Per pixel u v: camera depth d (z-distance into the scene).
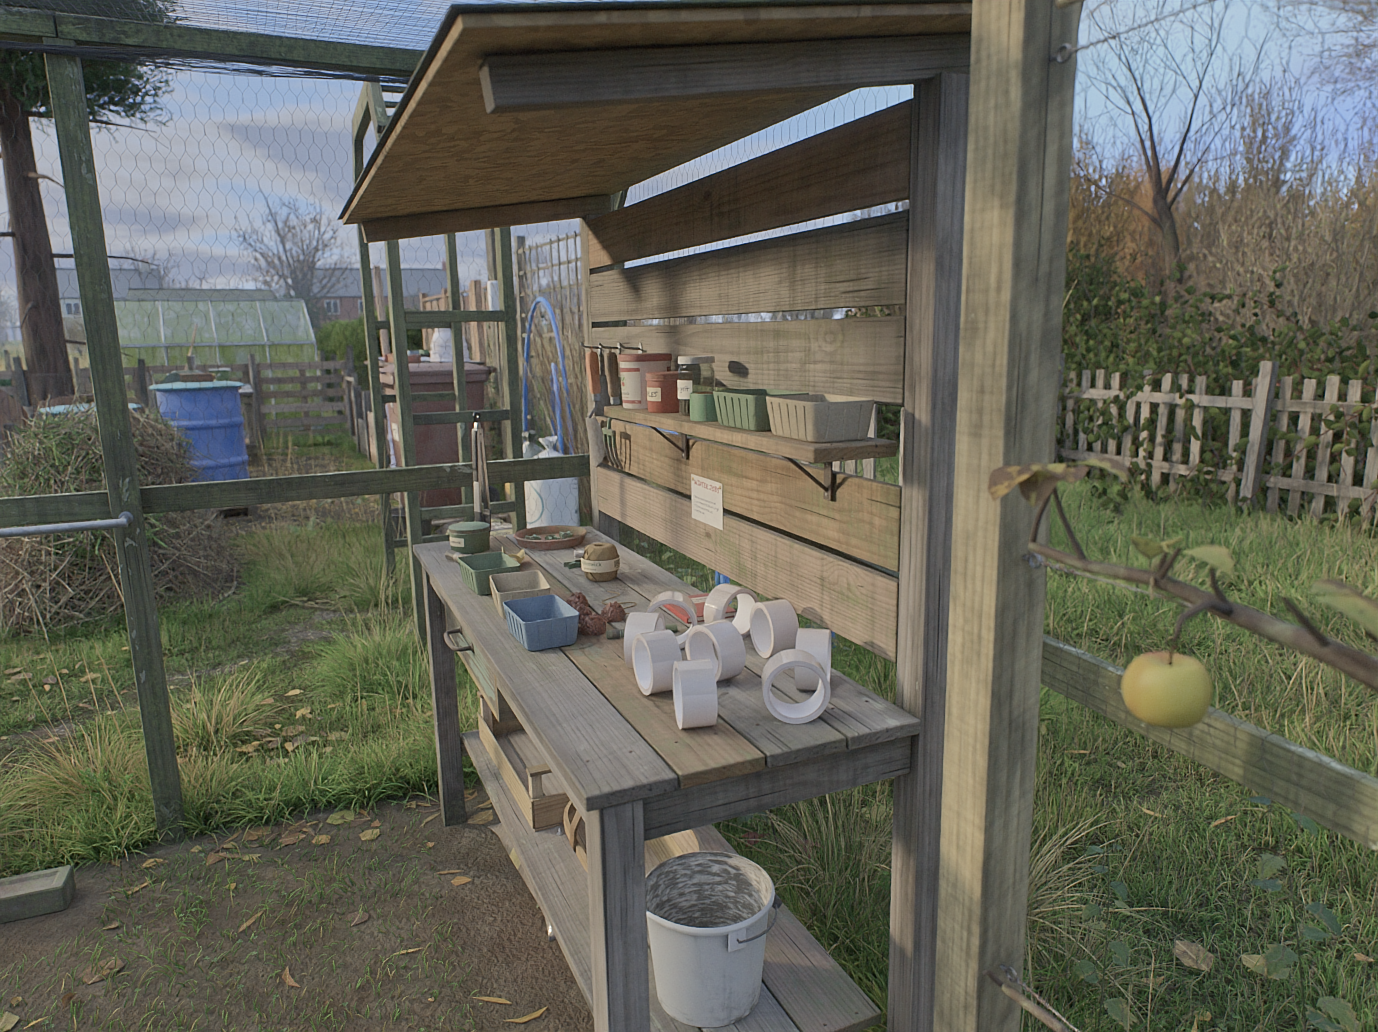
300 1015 1.844
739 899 1.572
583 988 1.534
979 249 0.950
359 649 3.566
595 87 0.978
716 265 1.757
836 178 1.366
